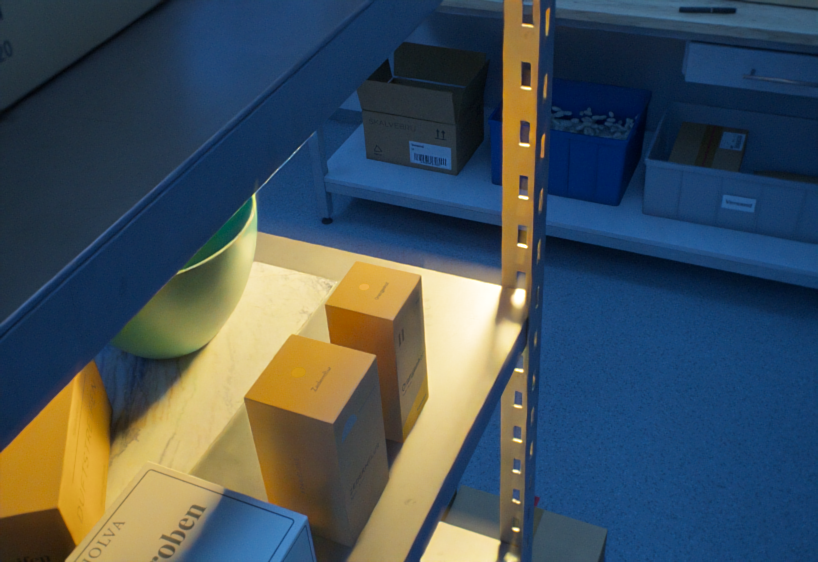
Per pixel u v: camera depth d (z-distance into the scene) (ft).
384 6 1.351
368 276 2.169
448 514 6.021
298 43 1.202
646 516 7.293
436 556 3.486
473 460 7.863
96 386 2.309
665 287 9.429
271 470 2.013
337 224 10.739
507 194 2.540
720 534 7.115
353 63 1.299
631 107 9.891
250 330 2.661
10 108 1.118
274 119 1.136
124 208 0.926
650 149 9.053
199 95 1.107
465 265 9.959
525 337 2.661
